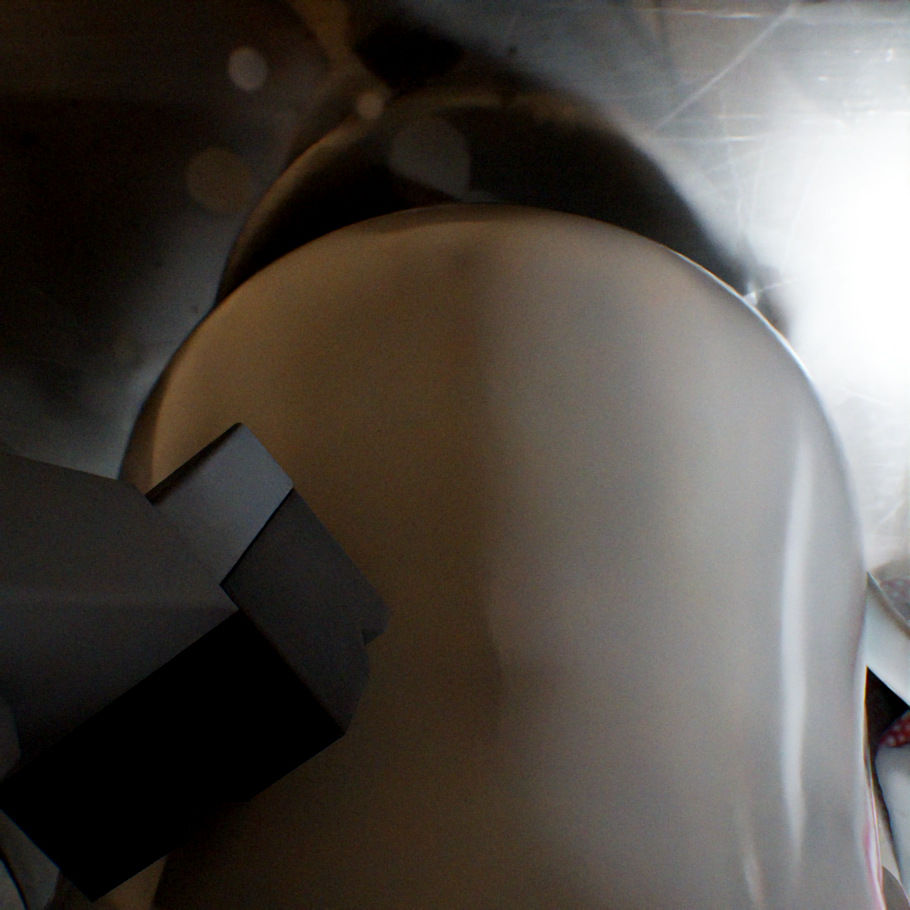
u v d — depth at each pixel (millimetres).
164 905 58
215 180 132
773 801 69
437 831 59
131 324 143
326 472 86
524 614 73
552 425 87
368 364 93
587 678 70
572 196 131
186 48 125
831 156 127
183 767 55
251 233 135
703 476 89
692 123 126
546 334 94
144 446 108
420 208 112
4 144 131
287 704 53
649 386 93
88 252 138
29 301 142
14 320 143
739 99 124
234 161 131
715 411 95
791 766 73
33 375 147
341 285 102
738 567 84
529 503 80
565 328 95
